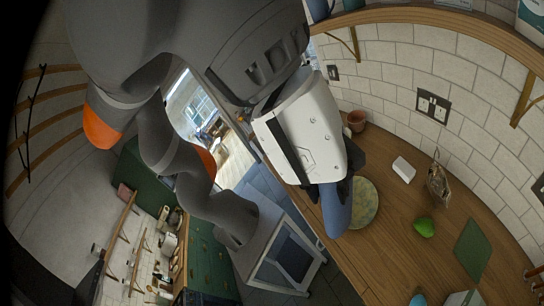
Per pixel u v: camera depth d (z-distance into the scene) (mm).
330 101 111
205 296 1151
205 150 486
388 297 374
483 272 200
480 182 251
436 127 356
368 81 530
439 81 250
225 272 1749
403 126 515
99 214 564
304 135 126
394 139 589
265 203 774
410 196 457
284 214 698
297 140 133
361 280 442
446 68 203
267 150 161
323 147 132
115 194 864
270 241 679
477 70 114
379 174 563
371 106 621
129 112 105
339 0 328
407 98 410
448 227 334
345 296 1199
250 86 79
